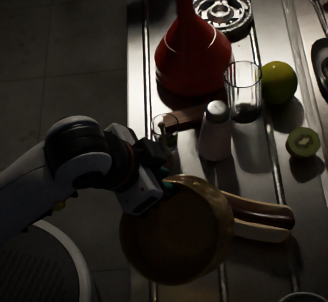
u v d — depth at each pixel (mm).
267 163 1275
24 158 873
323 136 1234
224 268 1152
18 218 881
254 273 1142
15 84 2694
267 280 1132
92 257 2180
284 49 1448
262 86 1321
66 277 1850
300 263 1143
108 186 891
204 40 1345
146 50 1491
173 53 1358
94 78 2663
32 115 2583
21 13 2952
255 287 1127
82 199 2322
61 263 1878
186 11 1314
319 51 1355
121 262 2157
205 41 1347
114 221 2253
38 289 1838
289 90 1314
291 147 1243
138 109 1394
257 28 1496
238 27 1480
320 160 1268
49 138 850
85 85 2646
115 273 2136
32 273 1869
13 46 2830
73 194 899
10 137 2529
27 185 858
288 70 1315
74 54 2758
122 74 2659
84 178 829
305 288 1115
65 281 1843
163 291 1142
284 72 1310
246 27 1502
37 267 1877
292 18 1480
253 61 1438
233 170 1274
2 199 873
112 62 2705
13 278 1867
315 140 1259
